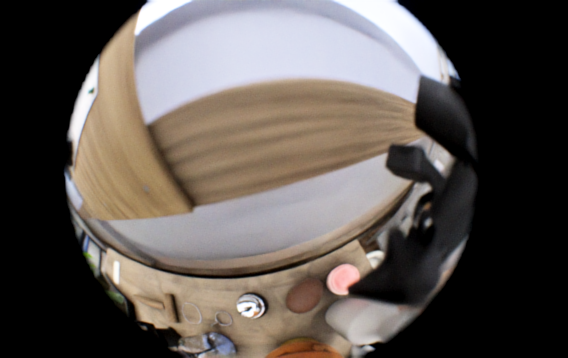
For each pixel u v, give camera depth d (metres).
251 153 0.106
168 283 0.134
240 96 0.077
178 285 0.140
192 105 0.070
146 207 0.094
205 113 0.077
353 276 0.124
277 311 0.117
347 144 0.125
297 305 0.100
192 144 0.087
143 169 0.070
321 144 0.117
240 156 0.105
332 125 0.107
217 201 0.129
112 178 0.056
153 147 0.071
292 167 0.125
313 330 0.066
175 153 0.086
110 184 0.056
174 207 0.104
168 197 0.095
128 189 0.073
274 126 0.097
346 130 0.114
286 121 0.096
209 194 0.121
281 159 0.117
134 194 0.079
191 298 0.121
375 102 0.099
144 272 0.125
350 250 0.194
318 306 0.113
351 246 0.201
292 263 0.472
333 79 0.081
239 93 0.075
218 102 0.075
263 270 0.456
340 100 0.093
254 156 0.108
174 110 0.067
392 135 0.139
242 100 0.079
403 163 0.067
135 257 0.351
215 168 0.105
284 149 0.111
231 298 0.141
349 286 0.062
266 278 0.182
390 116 0.115
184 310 0.084
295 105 0.090
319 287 0.124
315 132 0.108
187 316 0.072
